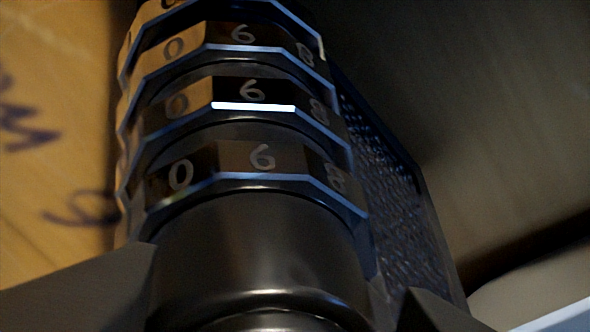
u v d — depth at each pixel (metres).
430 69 0.134
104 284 0.062
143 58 0.101
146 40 0.106
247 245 0.078
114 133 0.135
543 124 0.143
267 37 0.099
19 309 0.054
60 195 0.141
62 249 0.147
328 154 0.094
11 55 0.125
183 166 0.085
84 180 0.139
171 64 0.097
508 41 0.133
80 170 0.138
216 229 0.080
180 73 0.098
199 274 0.077
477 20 0.130
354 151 0.116
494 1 0.128
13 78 0.127
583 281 0.145
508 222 0.155
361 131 0.124
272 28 0.100
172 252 0.081
